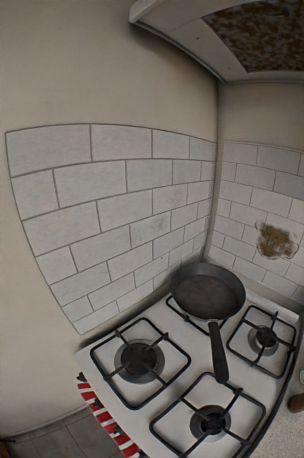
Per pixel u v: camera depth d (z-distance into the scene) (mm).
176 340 391
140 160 332
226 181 551
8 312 213
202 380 274
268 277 518
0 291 197
